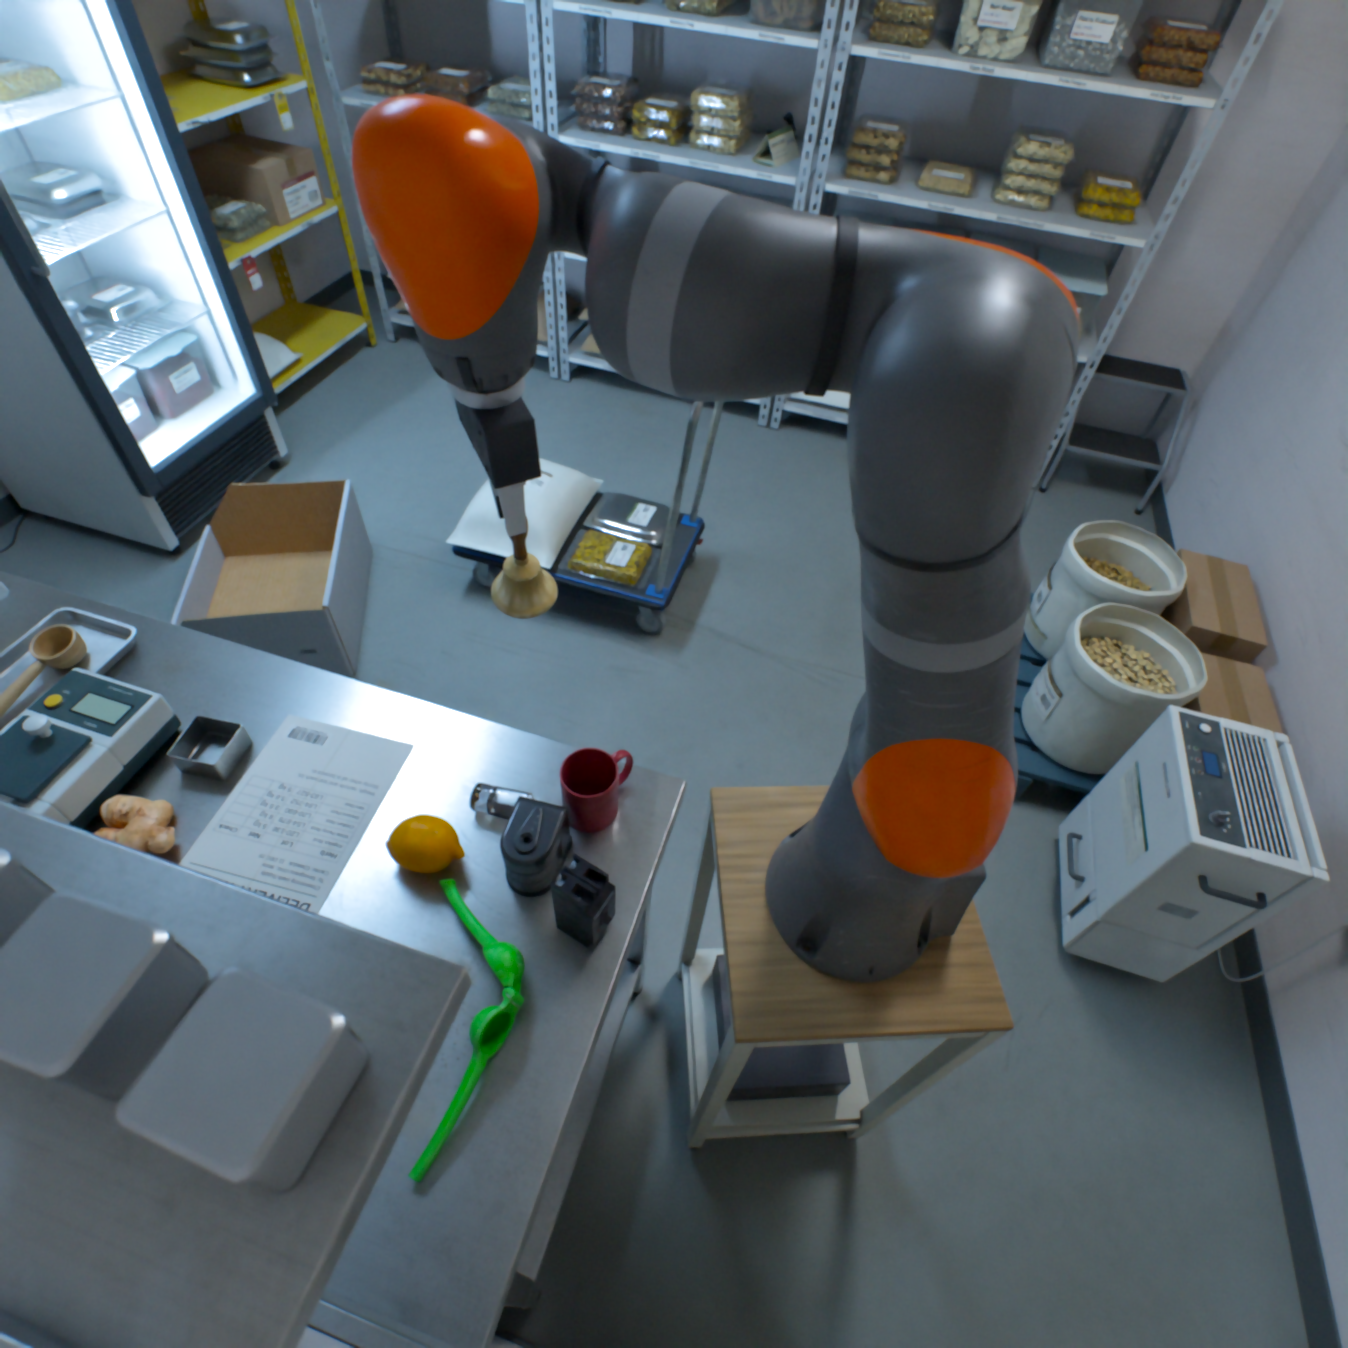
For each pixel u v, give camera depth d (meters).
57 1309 0.314
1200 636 2.103
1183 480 2.979
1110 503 3.192
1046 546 2.969
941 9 2.601
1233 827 1.457
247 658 1.234
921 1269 1.460
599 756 1.058
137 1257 0.327
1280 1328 1.439
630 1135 1.573
